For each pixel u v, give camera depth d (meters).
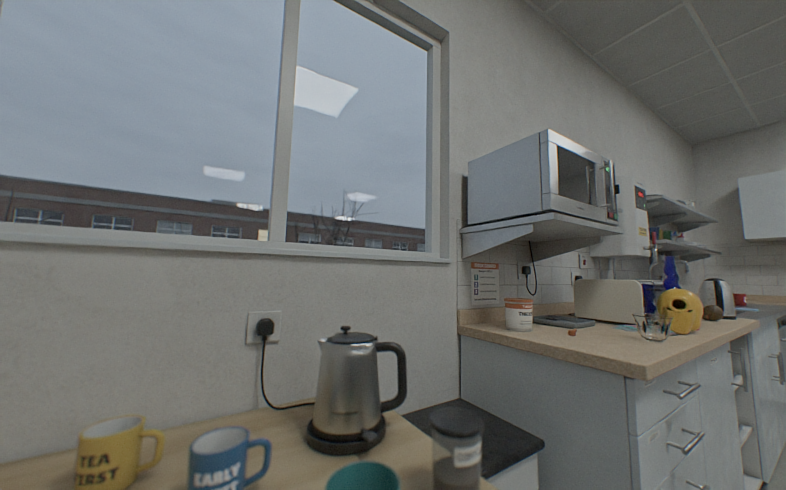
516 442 0.797
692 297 1.100
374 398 0.638
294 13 0.994
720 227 3.211
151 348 0.677
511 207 1.043
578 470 0.788
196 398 0.715
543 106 1.710
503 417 0.993
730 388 1.190
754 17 1.779
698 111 2.779
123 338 0.653
